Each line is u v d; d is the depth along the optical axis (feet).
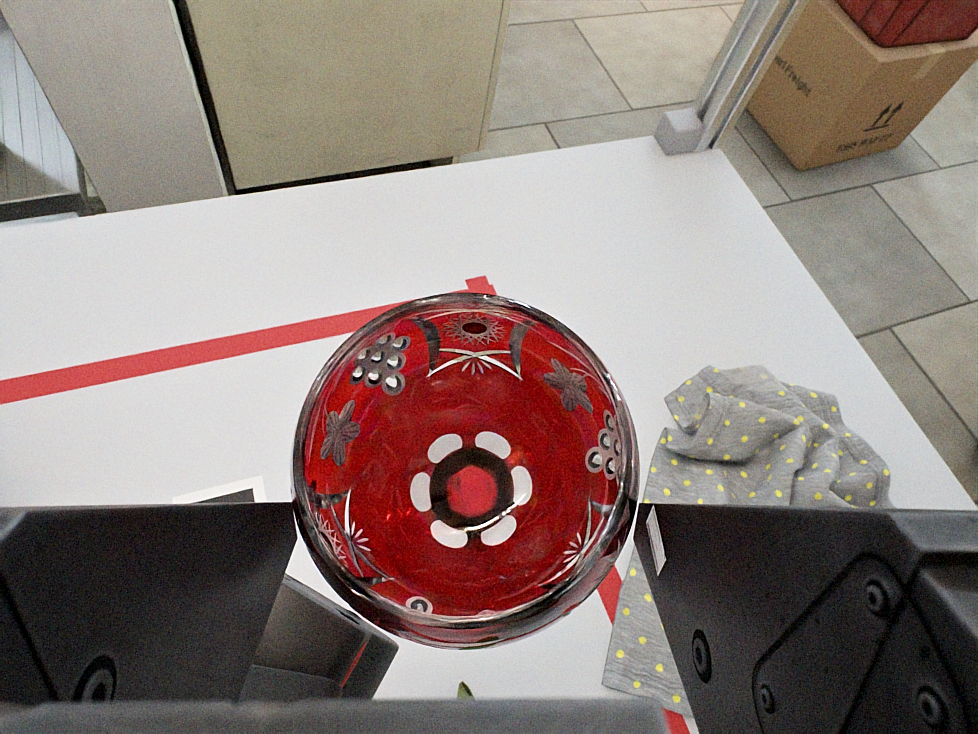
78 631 0.216
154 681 0.269
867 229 5.995
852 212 6.084
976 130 7.056
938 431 4.962
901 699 0.194
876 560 0.204
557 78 6.425
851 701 0.217
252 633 0.392
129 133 2.524
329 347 1.850
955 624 0.173
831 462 1.714
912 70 5.525
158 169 2.709
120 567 0.242
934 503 1.895
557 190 2.306
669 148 2.456
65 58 2.208
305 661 0.510
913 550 0.187
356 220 2.098
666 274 2.185
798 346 2.114
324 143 4.402
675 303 2.127
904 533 0.191
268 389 1.757
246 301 1.885
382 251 2.051
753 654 0.290
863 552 0.210
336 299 1.935
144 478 1.591
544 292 2.068
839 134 5.955
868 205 6.169
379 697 1.432
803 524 0.248
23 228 1.894
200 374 1.749
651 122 6.302
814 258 5.700
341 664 0.514
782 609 0.264
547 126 6.048
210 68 3.665
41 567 0.197
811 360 2.093
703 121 2.432
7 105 3.034
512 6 6.914
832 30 5.542
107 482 1.573
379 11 3.739
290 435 1.702
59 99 2.317
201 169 2.786
